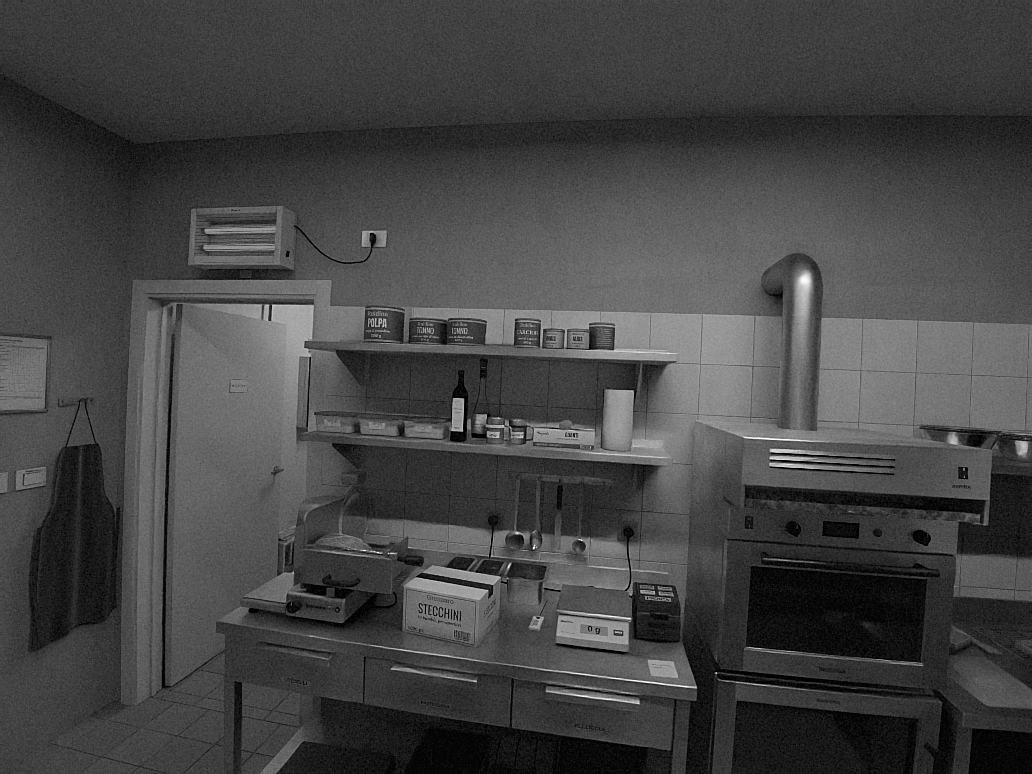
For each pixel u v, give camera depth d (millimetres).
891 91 1716
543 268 2070
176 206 2351
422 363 2138
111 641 2378
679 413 1972
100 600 2276
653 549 1982
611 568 1990
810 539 1336
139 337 2363
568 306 2053
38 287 1998
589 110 1972
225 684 1592
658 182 2000
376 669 1490
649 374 1990
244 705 2442
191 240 2209
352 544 1660
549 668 1405
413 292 2158
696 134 1978
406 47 1633
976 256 1814
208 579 2776
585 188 2046
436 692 1460
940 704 1286
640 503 1992
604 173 2034
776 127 1930
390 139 2181
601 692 1381
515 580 1811
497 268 2101
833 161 1896
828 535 1328
